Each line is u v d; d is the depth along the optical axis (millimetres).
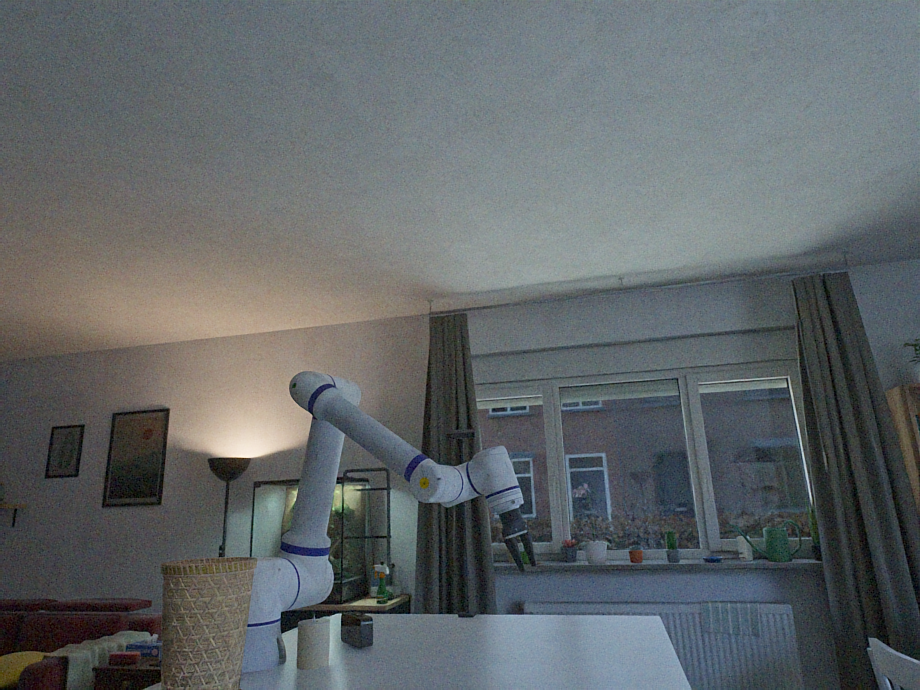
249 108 2010
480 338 4053
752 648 3142
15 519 4611
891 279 3519
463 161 2359
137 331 4370
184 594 1405
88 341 4575
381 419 4083
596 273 3559
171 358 4631
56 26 1652
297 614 3417
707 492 3503
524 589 3591
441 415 3681
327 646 1689
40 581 4425
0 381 4994
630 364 3835
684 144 2296
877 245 3294
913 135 2290
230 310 3988
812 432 3239
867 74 1948
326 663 1675
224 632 1415
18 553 4532
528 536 1680
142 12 1615
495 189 2576
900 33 1780
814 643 3174
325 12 1634
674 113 2110
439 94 1972
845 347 3203
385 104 2012
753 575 3319
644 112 2099
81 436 4636
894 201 2803
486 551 3416
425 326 4174
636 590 3443
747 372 3654
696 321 3732
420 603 3409
